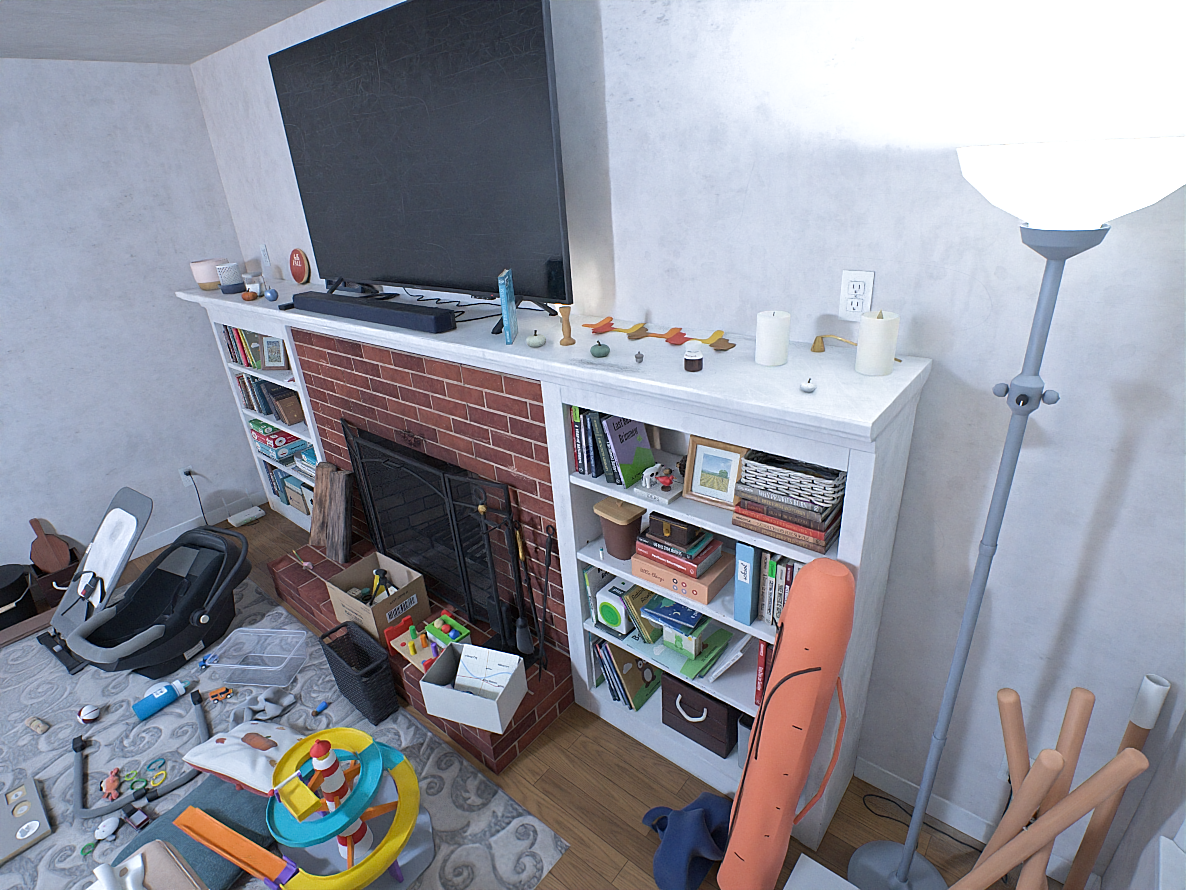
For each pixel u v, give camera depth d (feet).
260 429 11.232
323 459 9.806
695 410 4.595
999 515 3.596
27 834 6.079
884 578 5.098
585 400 5.410
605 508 6.021
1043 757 3.232
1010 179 2.695
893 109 3.996
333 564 9.297
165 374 10.798
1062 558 4.310
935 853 5.508
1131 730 4.240
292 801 5.047
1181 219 3.299
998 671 4.912
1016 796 3.604
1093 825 4.516
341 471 9.331
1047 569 4.401
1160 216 3.351
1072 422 3.981
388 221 7.049
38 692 8.045
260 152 9.545
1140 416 3.734
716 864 5.576
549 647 7.380
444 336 5.994
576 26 5.255
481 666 6.682
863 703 5.733
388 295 8.122
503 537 7.224
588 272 6.168
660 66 4.908
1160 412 3.662
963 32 3.616
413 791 5.895
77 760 6.895
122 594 9.986
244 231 10.927
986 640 4.886
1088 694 3.554
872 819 5.846
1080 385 3.880
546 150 5.228
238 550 8.947
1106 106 3.331
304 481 10.658
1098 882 4.909
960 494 4.614
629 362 4.802
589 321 6.151
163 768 6.854
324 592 8.669
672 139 5.073
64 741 7.272
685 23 4.655
